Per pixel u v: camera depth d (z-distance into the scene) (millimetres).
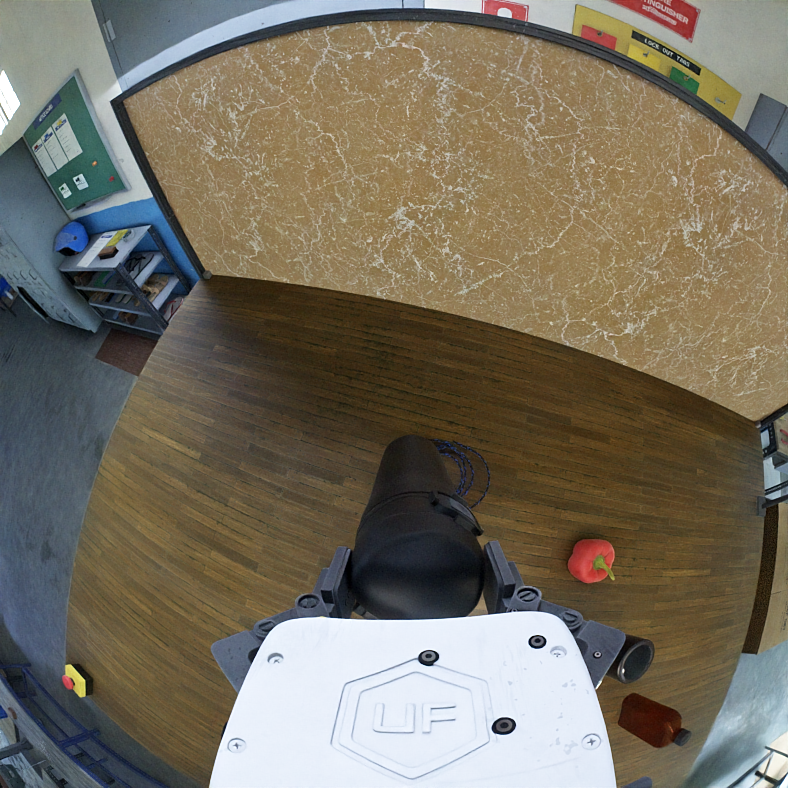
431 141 373
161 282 1613
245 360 682
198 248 720
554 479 550
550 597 458
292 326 715
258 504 552
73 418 1623
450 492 191
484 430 598
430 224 516
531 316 636
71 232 1183
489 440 589
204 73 277
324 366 667
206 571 494
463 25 192
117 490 557
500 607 119
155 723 307
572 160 321
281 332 709
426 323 704
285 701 55
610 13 192
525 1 264
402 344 682
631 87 178
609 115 232
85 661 345
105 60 355
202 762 273
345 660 72
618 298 499
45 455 1497
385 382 647
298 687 61
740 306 342
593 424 591
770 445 628
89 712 656
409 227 535
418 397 631
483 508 538
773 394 429
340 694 59
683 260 357
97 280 1475
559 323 622
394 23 207
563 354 662
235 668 81
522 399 621
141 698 336
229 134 404
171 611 452
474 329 694
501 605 118
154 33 336
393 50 247
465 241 527
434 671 66
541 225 442
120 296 1648
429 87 292
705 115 137
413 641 79
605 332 588
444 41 221
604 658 70
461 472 562
